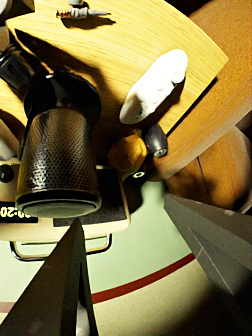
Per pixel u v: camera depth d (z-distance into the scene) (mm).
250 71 150
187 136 293
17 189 72
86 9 71
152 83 132
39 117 99
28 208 71
